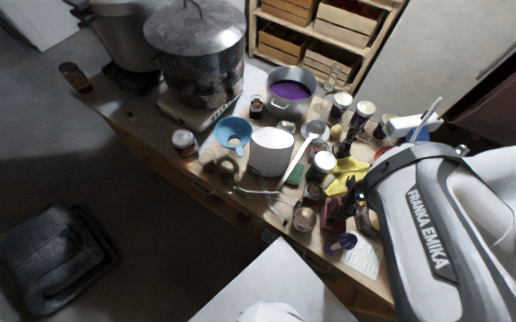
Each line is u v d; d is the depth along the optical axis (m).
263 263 0.701
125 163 1.842
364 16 1.686
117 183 1.756
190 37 0.676
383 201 0.223
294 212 0.729
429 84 1.506
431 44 1.343
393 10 1.492
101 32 0.851
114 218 1.625
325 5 1.733
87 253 1.294
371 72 1.663
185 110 0.907
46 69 2.359
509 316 0.105
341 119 0.990
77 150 1.893
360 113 0.868
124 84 0.983
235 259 1.508
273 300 0.654
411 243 0.167
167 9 0.741
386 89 1.694
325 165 0.718
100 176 1.782
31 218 1.381
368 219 0.733
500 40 1.170
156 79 1.026
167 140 0.920
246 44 2.523
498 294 0.113
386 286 0.680
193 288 1.422
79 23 2.762
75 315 1.344
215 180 0.838
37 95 2.182
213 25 0.701
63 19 2.519
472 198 0.213
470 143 2.001
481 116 1.422
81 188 1.731
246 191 0.820
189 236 1.574
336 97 0.894
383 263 0.711
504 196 0.238
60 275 1.230
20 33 2.358
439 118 0.375
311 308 0.647
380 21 1.855
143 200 1.694
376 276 0.692
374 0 1.509
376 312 0.975
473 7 1.138
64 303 1.337
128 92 1.045
